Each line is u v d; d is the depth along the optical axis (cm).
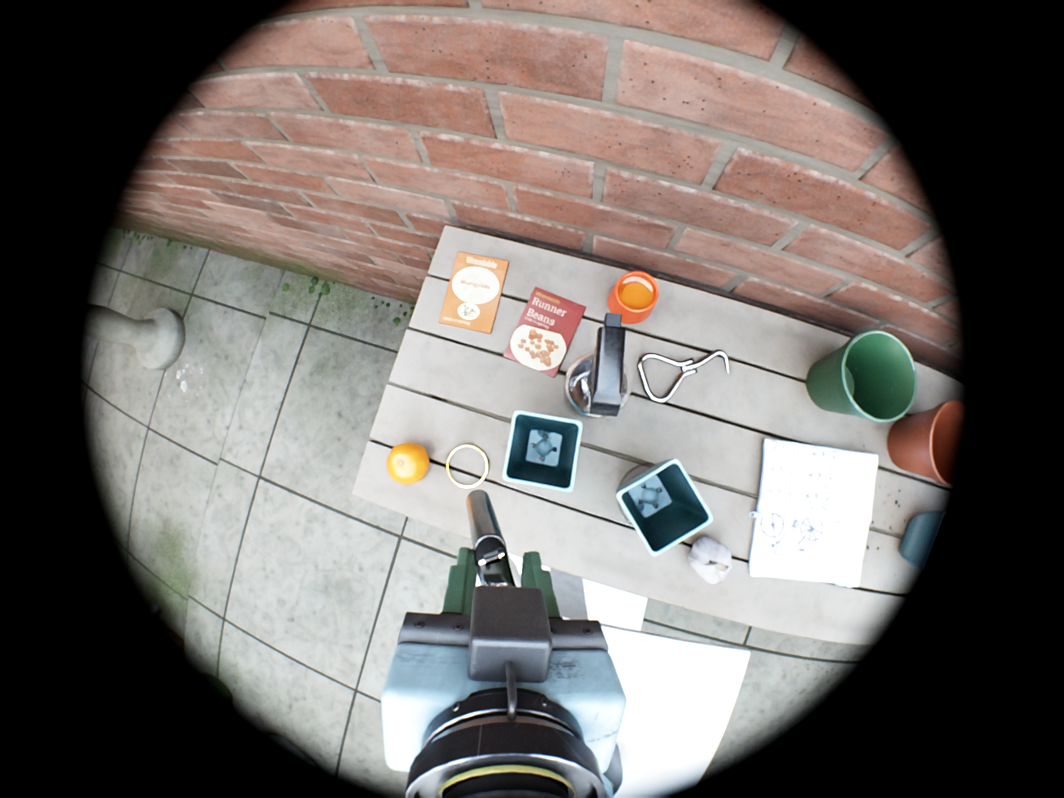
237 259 150.8
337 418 137.3
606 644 16.5
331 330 142.3
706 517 44.9
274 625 128.8
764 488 50.6
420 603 126.0
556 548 53.9
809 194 32.9
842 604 48.8
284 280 147.1
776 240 41.6
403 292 128.5
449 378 58.6
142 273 156.0
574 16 24.2
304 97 40.6
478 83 33.4
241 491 136.8
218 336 146.8
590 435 55.6
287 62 34.8
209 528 136.0
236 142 54.9
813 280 46.7
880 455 51.3
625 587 52.3
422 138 43.5
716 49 23.3
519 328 58.2
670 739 48.7
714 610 50.7
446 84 34.4
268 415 139.9
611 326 35.4
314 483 134.8
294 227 91.3
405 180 54.6
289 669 126.2
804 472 50.8
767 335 55.3
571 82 30.3
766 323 55.5
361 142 47.6
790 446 51.3
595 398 35.0
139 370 148.8
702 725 48.6
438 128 41.5
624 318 54.2
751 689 112.3
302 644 127.0
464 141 42.1
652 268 58.8
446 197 56.9
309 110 43.3
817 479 50.5
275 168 61.7
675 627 118.1
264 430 139.2
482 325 58.8
